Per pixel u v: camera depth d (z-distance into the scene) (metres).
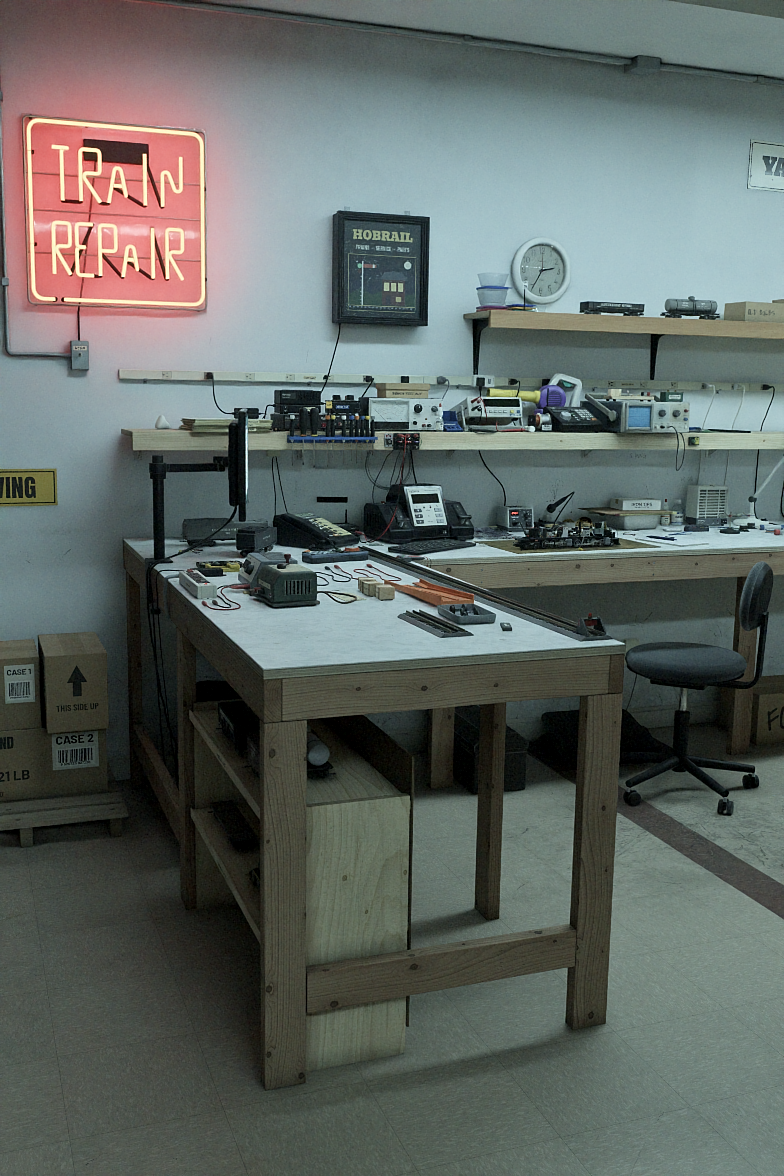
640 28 4.131
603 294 4.729
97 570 4.199
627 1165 2.205
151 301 4.062
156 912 3.246
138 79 3.980
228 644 2.568
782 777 4.491
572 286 4.675
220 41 4.053
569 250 4.645
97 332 4.067
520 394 4.580
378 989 2.478
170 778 3.617
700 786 4.373
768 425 5.112
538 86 4.488
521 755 4.270
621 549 4.127
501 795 3.178
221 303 4.201
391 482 4.539
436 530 4.242
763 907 3.339
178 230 4.054
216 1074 2.480
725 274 4.914
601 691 2.553
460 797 4.214
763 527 4.787
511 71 4.441
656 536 4.394
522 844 3.782
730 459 5.071
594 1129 2.313
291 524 4.047
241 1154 2.220
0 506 4.048
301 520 4.031
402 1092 2.427
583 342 4.732
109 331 4.081
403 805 2.473
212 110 4.082
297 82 4.168
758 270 4.967
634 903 3.354
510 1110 2.372
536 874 3.547
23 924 3.159
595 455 4.835
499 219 4.520
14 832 3.811
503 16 4.027
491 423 4.488
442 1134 2.291
